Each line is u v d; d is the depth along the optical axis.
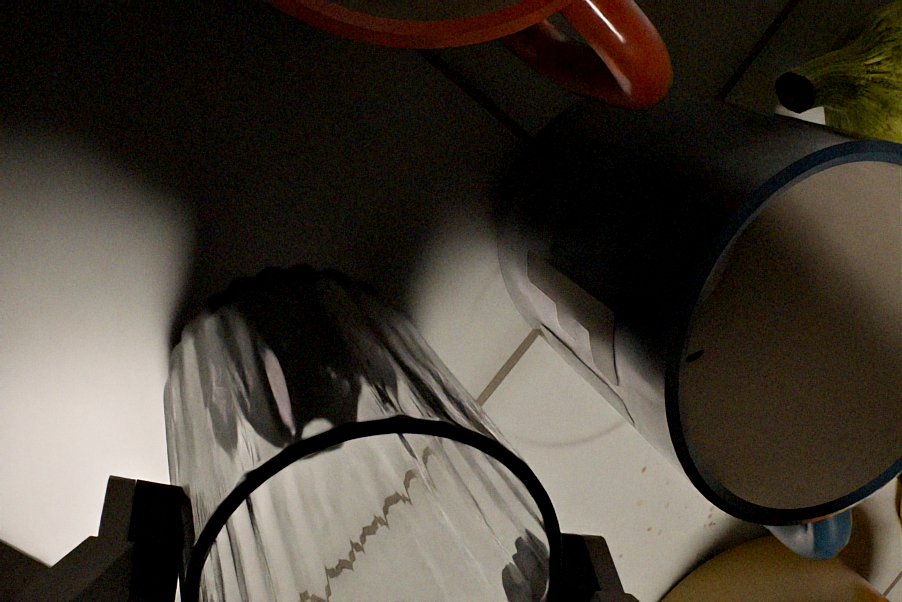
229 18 0.220
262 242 0.240
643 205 0.191
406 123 0.242
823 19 0.270
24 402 0.233
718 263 0.169
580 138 0.230
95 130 0.219
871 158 0.173
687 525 0.313
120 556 0.153
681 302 0.169
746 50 0.265
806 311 0.246
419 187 0.248
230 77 0.225
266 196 0.237
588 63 0.194
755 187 0.168
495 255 0.261
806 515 0.196
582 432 0.288
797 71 0.236
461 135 0.248
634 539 0.308
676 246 0.176
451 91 0.243
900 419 0.207
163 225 0.231
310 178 0.239
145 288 0.234
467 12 0.148
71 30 0.210
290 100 0.231
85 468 0.243
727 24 0.261
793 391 0.234
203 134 0.227
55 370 0.233
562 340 0.226
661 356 0.174
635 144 0.209
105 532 0.156
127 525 0.159
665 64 0.169
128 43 0.215
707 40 0.261
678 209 0.181
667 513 0.309
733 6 0.260
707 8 0.258
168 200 0.229
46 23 0.207
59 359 0.233
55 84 0.212
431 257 0.255
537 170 0.238
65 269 0.226
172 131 0.225
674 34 0.257
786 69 0.271
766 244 0.264
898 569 0.359
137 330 0.237
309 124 0.235
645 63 0.166
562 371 0.279
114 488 0.165
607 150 0.216
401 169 0.245
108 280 0.231
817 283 0.244
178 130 0.225
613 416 0.290
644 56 0.165
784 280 0.256
